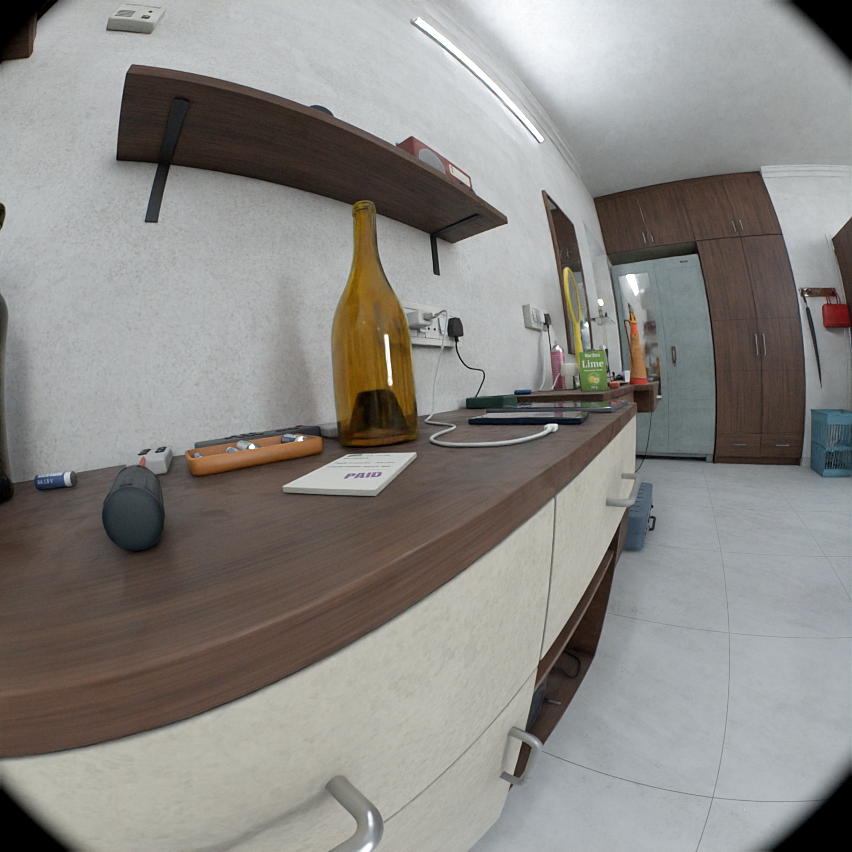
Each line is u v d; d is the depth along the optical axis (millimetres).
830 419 1123
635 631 757
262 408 440
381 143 373
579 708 538
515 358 1003
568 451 225
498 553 148
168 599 66
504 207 1005
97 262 247
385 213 587
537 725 464
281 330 458
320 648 74
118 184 240
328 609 78
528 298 1098
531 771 176
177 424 349
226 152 310
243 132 281
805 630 379
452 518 128
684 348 2271
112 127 198
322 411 515
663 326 2381
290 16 333
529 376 1080
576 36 771
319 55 422
